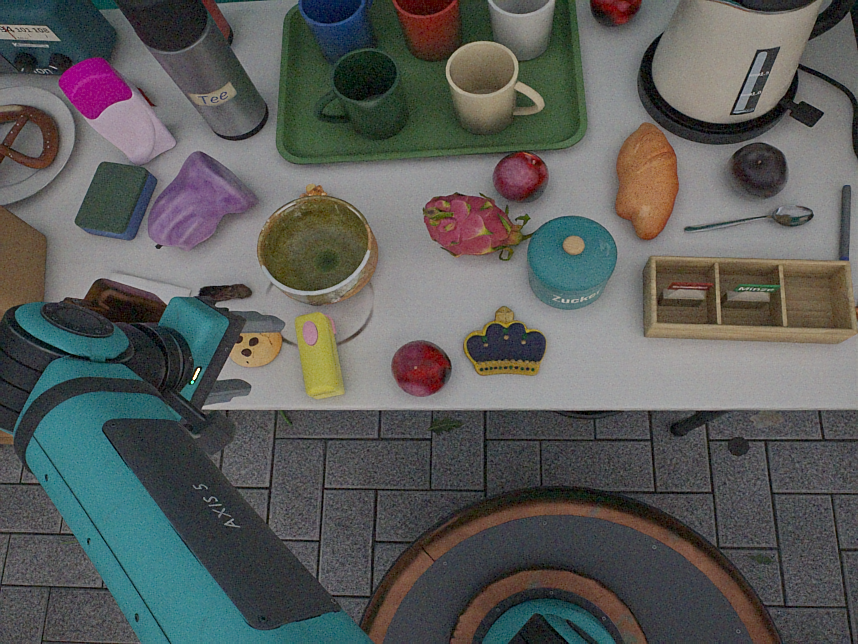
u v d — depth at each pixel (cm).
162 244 85.2
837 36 91.5
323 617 34.8
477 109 84.7
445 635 101.6
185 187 84.3
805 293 80.5
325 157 90.1
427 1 93.9
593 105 91.5
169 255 90.1
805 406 77.2
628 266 84.1
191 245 87.3
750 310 80.5
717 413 118.1
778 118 86.1
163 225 84.3
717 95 81.0
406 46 96.0
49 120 95.2
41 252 90.3
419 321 84.3
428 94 93.9
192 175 83.0
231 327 61.8
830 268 78.0
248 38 99.9
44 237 91.5
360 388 82.3
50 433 42.2
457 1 87.0
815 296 80.3
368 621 103.9
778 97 83.5
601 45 94.3
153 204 86.9
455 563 104.6
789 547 141.3
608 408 79.3
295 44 97.7
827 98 88.8
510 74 86.8
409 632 102.2
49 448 41.8
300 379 83.3
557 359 81.3
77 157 96.1
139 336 55.5
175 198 84.2
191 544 35.8
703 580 100.9
